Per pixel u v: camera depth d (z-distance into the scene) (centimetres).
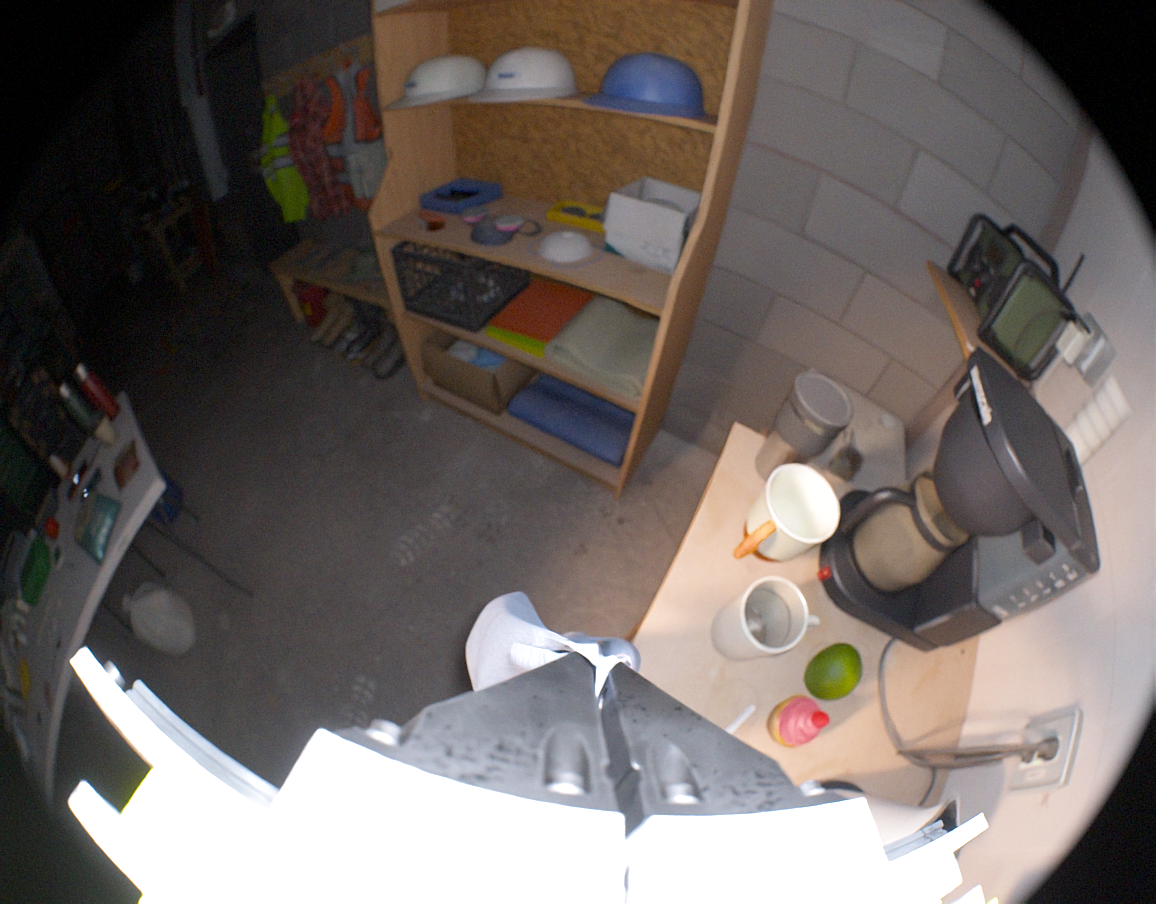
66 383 52.7
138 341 217.4
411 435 167.6
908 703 37.1
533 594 135.8
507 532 147.2
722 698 40.0
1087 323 21.2
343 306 191.3
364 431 167.8
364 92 91.5
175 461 153.3
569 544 146.0
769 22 39.5
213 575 125.7
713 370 136.3
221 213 210.7
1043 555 18.6
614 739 7.2
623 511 153.8
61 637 36.3
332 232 174.3
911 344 85.1
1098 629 13.5
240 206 189.9
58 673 29.7
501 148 102.5
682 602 46.2
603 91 57.4
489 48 71.0
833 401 42.9
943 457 29.1
